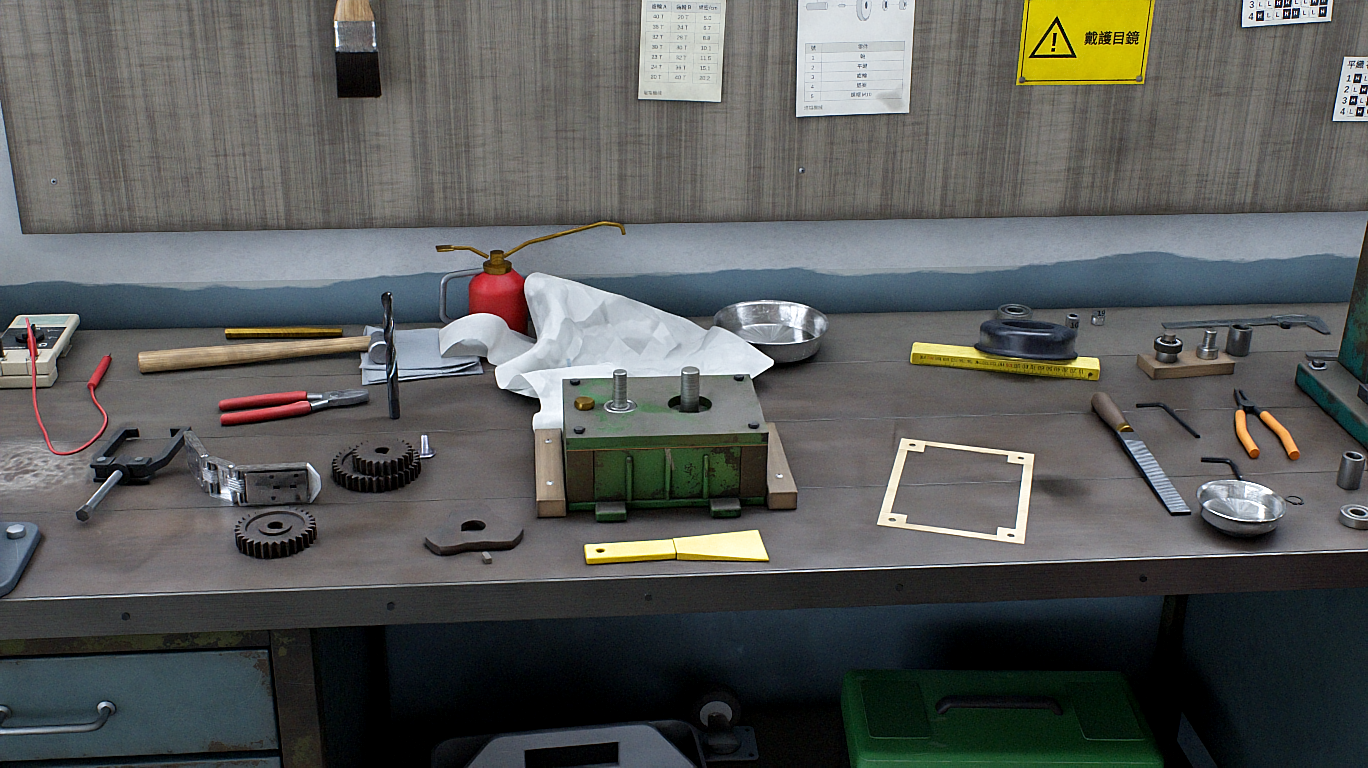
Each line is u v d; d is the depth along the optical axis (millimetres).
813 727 2402
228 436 1840
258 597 1539
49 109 1982
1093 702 2159
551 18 1991
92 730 1558
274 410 1874
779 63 2040
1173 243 2226
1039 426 1889
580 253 2155
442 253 2137
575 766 2075
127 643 1561
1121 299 2254
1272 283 2265
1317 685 1986
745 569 1584
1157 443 1852
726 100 2054
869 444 1840
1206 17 2065
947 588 1605
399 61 1996
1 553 1567
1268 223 2227
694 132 2067
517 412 1907
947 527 1666
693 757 2180
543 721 2407
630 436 1655
